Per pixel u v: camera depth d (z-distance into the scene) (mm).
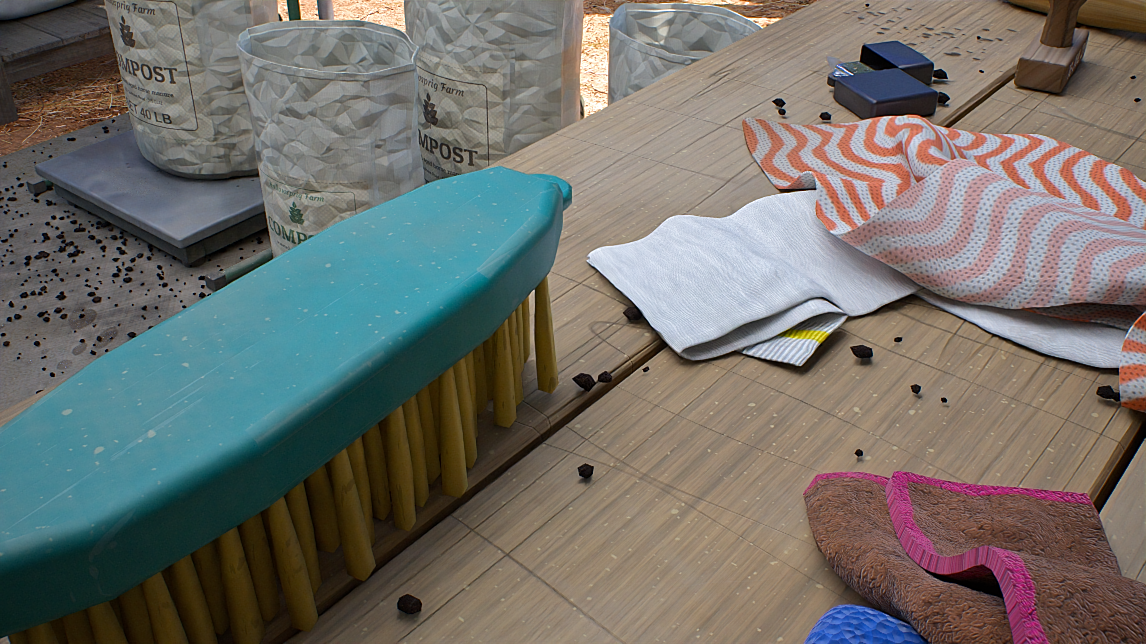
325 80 1710
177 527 238
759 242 445
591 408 364
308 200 1824
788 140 533
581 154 523
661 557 309
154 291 2088
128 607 256
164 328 282
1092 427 356
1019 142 519
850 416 361
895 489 312
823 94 583
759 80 599
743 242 430
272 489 254
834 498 308
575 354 389
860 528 294
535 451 346
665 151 526
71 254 2190
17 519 225
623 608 294
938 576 283
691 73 608
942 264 407
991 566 237
